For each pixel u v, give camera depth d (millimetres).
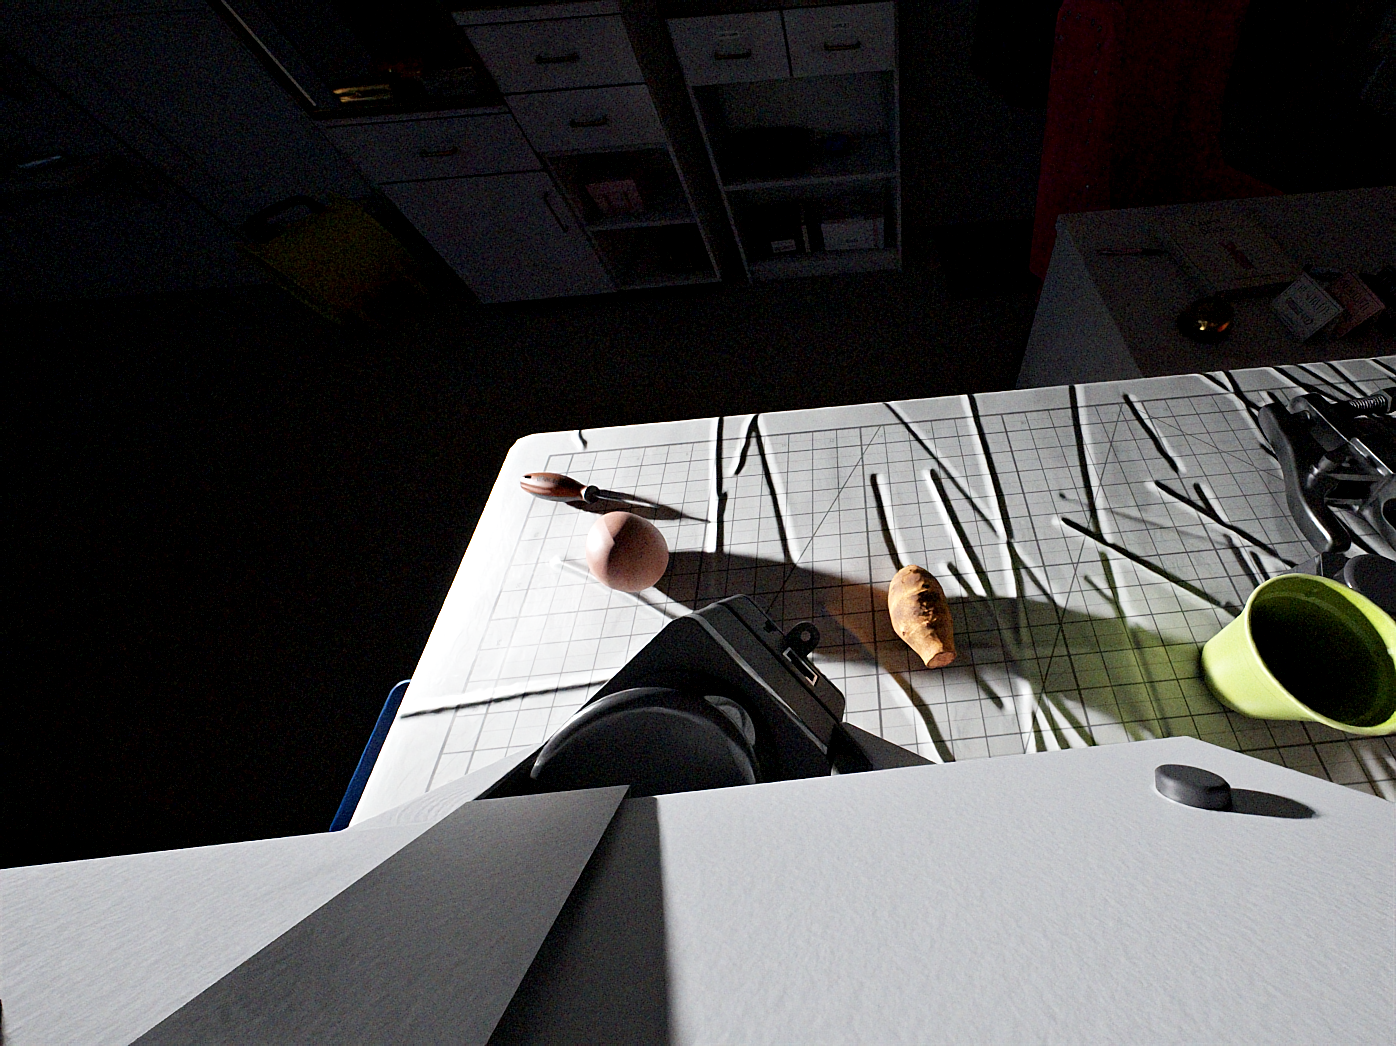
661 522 426
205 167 1909
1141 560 390
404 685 596
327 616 1399
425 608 1400
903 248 2288
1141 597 374
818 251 2146
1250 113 2077
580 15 1327
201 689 1300
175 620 1410
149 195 1973
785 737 106
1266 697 280
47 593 1473
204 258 2205
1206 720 326
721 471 454
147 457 1756
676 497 440
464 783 81
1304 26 1470
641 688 92
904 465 450
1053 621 366
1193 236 918
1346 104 2080
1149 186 1483
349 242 1897
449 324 2107
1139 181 1404
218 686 1302
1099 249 932
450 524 1552
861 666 354
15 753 1230
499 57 1393
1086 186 1223
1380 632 277
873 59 1520
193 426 1831
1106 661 349
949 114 1981
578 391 1855
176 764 1202
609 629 376
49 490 1690
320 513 1594
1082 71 1088
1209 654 330
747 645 121
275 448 1756
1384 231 941
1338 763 310
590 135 1574
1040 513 417
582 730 88
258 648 1355
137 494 1666
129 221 2050
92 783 1187
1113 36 1011
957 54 1818
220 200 2011
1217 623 361
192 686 1305
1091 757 51
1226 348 785
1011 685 343
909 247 2290
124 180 1921
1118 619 365
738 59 1491
